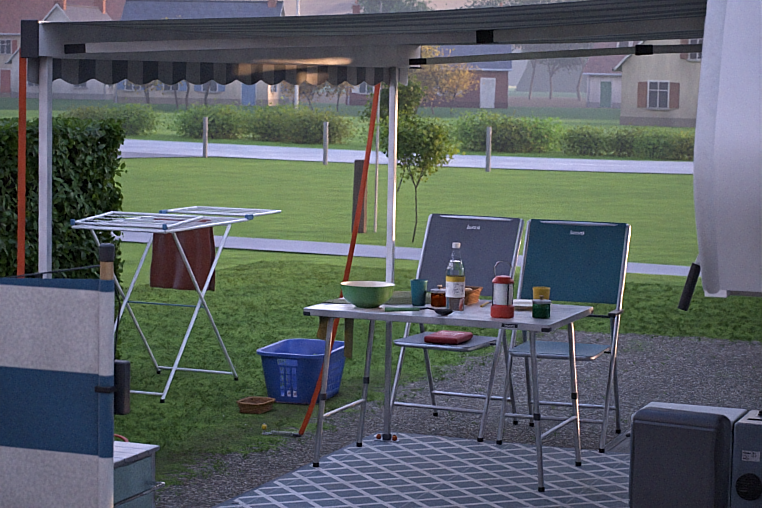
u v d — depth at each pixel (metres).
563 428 9.378
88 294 3.856
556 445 8.941
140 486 4.617
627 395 10.393
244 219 10.562
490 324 7.882
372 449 8.744
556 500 7.759
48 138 5.960
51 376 3.903
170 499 7.653
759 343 12.495
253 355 11.592
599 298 9.032
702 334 12.944
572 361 8.420
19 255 5.959
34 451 3.933
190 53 6.811
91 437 3.883
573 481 8.132
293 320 13.267
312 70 7.984
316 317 13.455
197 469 8.241
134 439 8.881
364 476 8.153
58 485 3.922
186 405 9.765
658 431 3.683
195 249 10.434
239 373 10.890
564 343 9.140
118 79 6.444
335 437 9.032
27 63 5.905
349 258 8.869
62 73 6.101
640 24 5.571
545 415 9.730
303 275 16.225
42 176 5.970
